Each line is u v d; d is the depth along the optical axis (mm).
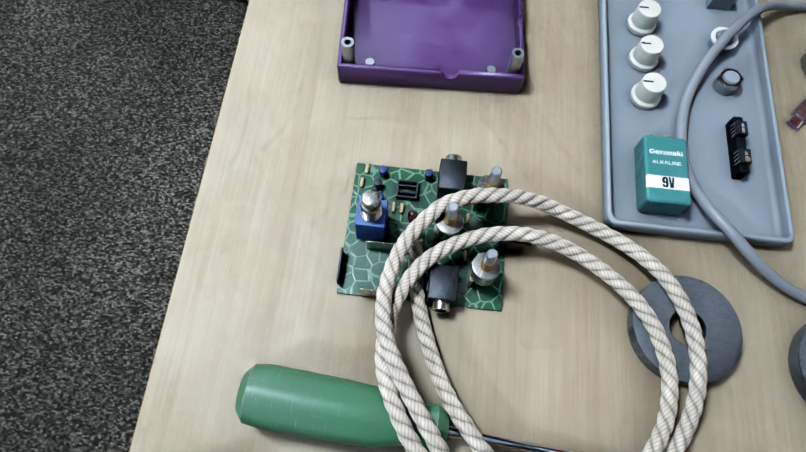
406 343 329
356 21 408
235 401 314
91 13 1474
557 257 351
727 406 321
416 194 357
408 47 402
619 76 398
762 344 335
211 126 1363
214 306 333
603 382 324
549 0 425
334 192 362
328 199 360
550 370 326
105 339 1173
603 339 333
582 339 333
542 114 388
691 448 313
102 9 1480
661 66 402
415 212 327
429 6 416
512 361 327
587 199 366
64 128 1349
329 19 412
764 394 324
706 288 336
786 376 329
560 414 317
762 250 357
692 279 338
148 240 1254
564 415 317
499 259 347
